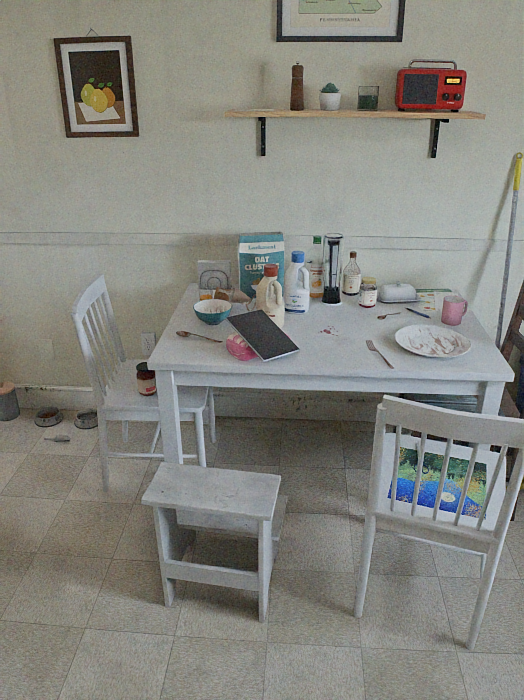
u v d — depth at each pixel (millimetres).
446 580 1996
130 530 2232
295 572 2040
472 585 1973
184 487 1721
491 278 2547
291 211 2483
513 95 2200
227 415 2975
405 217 2455
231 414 2970
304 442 2763
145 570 2050
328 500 2387
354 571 2041
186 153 2405
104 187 2498
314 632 1814
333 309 2346
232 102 2299
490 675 1664
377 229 2489
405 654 1737
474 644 1737
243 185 2448
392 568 2051
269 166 2404
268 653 1747
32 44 2251
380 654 1739
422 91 2104
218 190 2467
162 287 2694
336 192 2431
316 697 1616
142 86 2296
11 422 2927
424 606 1898
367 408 2889
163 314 2758
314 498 2399
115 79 2283
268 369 1903
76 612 1882
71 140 2416
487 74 2174
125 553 2124
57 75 2299
